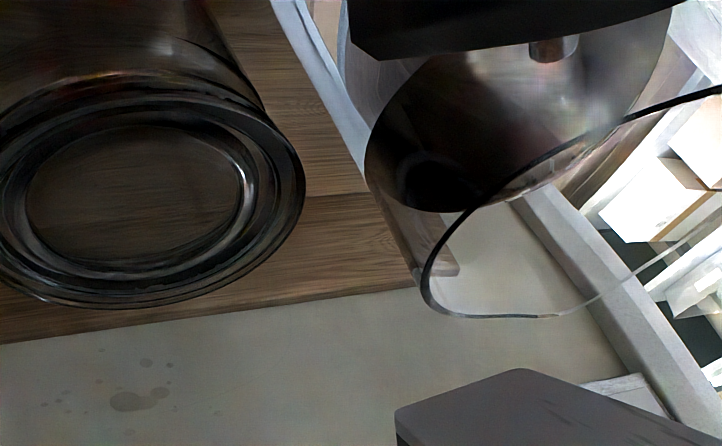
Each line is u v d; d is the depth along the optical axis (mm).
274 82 306
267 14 267
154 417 332
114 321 341
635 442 64
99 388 333
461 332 397
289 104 324
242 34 273
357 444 348
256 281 369
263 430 341
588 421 68
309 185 397
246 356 359
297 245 387
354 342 378
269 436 340
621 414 69
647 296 430
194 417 336
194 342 357
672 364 402
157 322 356
